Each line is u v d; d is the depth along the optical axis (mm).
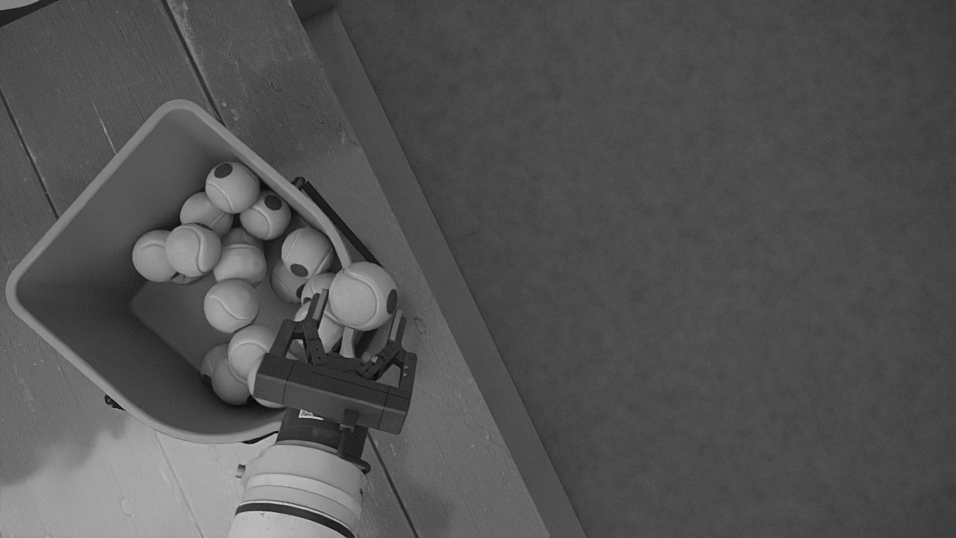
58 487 1095
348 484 637
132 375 912
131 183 908
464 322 1894
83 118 1133
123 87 1136
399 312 764
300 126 1134
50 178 1126
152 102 1135
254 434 843
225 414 964
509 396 1883
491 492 1099
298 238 998
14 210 1123
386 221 1125
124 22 1143
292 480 616
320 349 717
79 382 1106
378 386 642
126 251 1005
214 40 1142
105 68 1138
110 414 1103
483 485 1100
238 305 944
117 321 1033
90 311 992
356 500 644
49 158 1128
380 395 635
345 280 740
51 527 1091
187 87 1137
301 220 1120
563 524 1862
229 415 961
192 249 943
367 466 642
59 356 1108
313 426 655
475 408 1107
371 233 1124
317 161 1131
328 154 1132
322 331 925
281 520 596
